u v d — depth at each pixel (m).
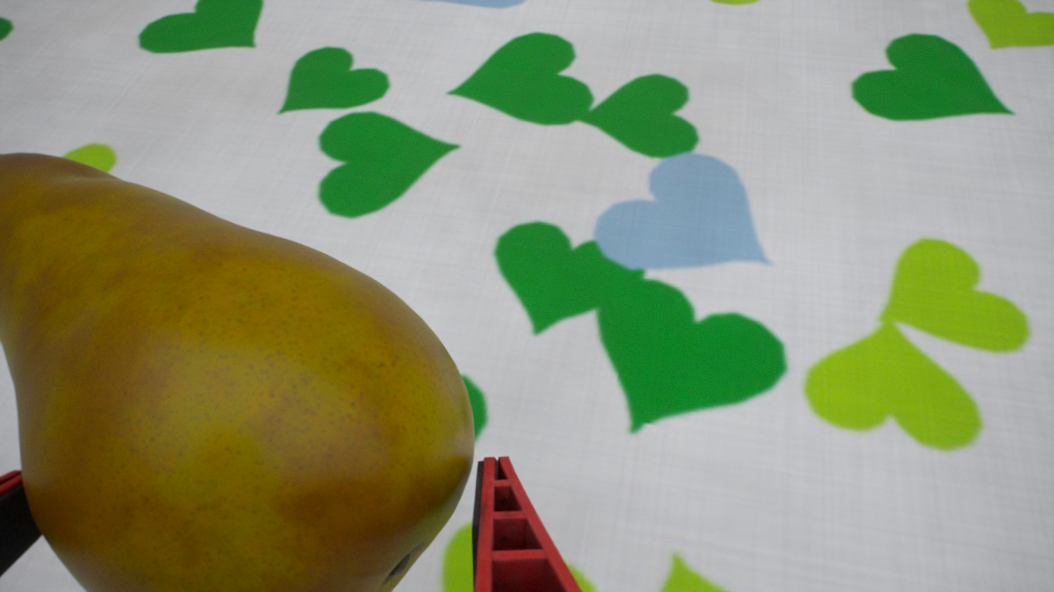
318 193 0.312
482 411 0.247
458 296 0.276
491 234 0.294
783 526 0.220
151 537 0.092
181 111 0.349
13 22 0.401
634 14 0.380
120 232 0.116
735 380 0.250
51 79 0.369
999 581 0.208
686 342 0.260
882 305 0.265
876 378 0.248
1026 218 0.287
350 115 0.342
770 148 0.316
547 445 0.239
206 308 0.099
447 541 0.222
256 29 0.387
